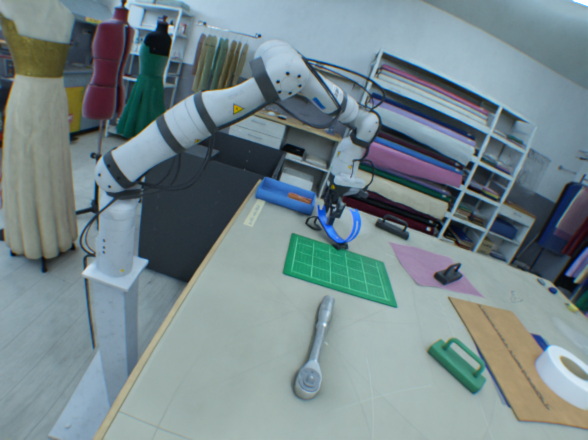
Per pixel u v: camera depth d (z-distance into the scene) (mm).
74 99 3131
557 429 475
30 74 1077
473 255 1267
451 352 592
